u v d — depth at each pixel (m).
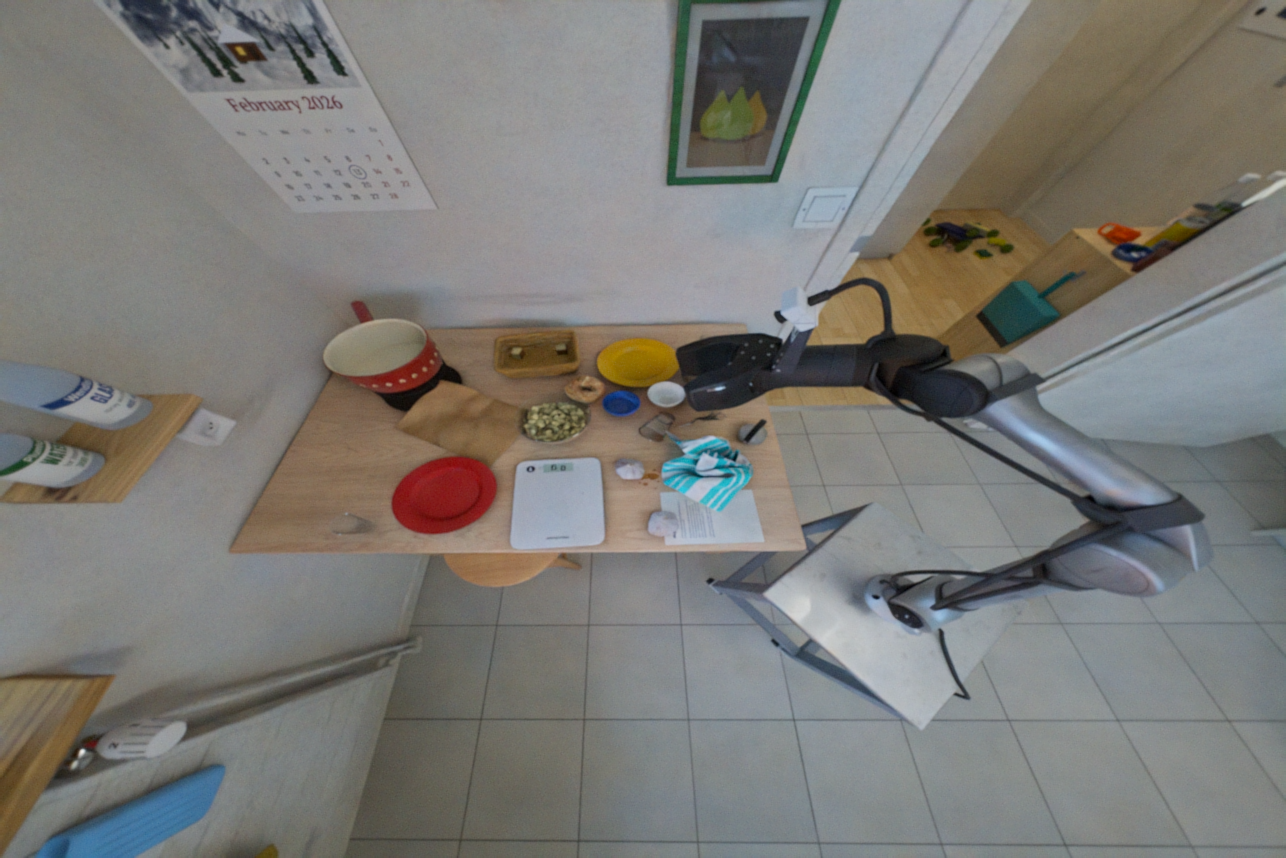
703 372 0.520
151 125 0.577
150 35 0.478
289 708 0.747
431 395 0.833
